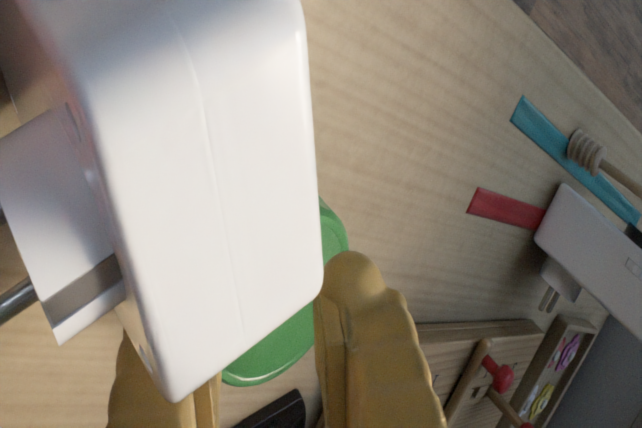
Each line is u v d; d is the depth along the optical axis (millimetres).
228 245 137
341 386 221
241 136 127
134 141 112
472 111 406
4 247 248
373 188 377
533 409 726
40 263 123
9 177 124
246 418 396
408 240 422
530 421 748
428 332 469
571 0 1978
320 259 159
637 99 2631
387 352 215
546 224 524
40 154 127
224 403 378
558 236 516
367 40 323
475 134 419
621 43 2322
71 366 295
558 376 741
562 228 515
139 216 120
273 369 301
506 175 467
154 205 121
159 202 121
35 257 122
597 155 490
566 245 511
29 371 281
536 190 508
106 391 316
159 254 127
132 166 114
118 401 200
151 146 115
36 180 125
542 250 565
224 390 372
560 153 507
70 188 126
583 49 2154
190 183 124
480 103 407
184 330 140
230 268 141
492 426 616
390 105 355
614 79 2406
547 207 534
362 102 340
